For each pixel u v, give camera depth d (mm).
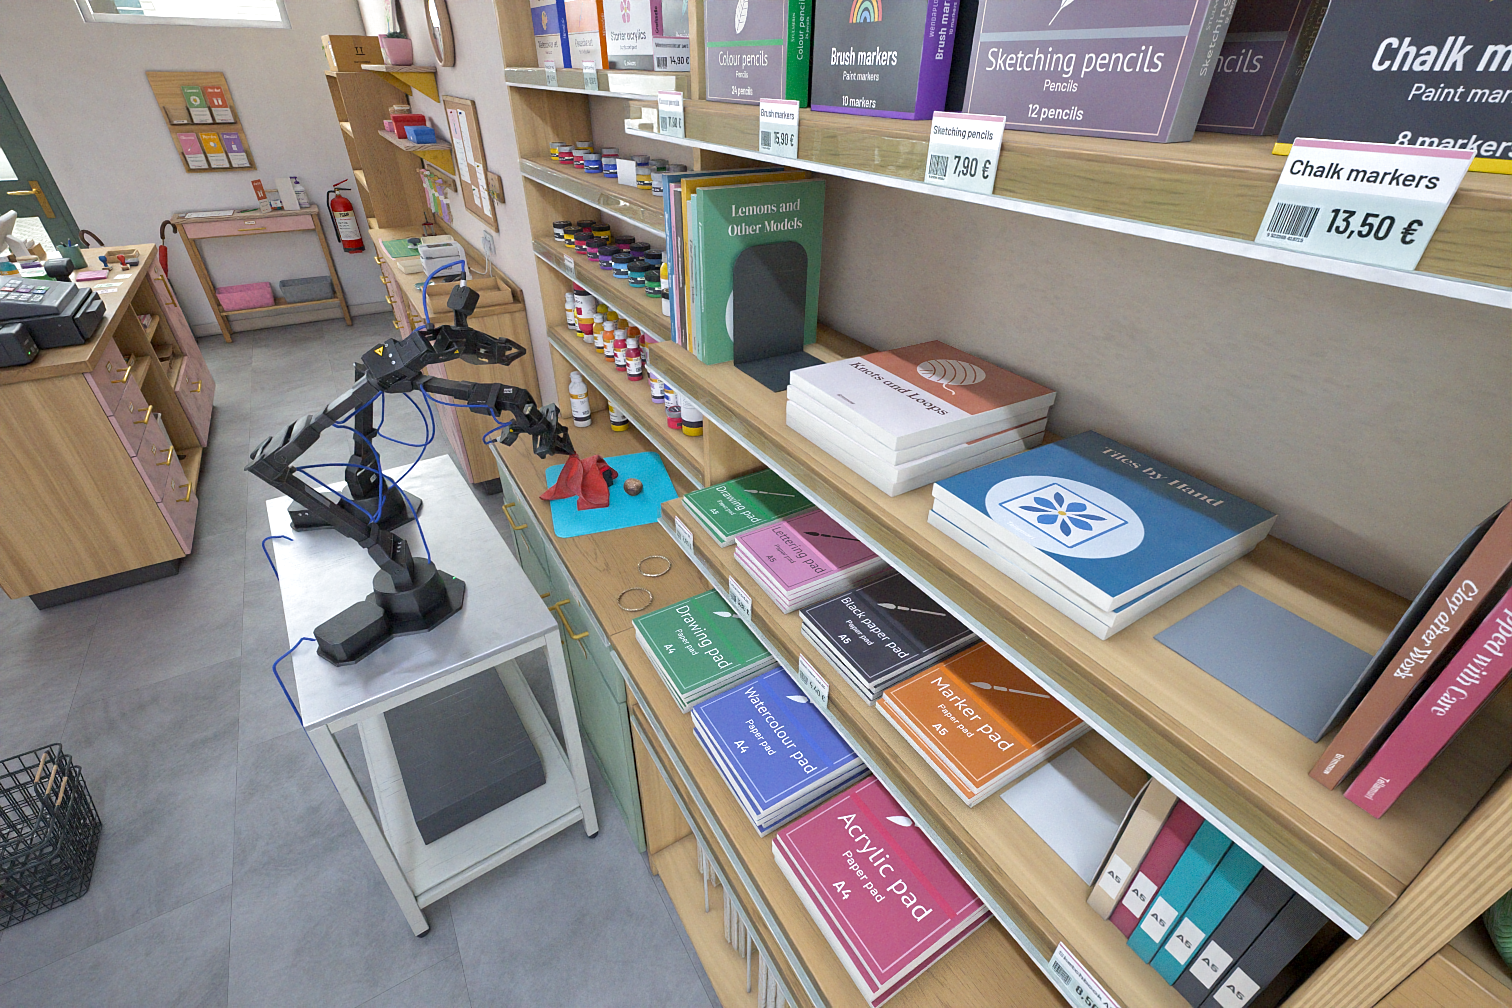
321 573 1565
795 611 959
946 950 829
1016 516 570
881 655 834
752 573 1009
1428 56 313
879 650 841
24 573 2492
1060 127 474
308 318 5463
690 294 953
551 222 1800
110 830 1860
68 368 2273
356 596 1499
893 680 817
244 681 2308
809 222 939
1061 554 526
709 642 1206
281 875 1761
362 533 1336
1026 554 542
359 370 1491
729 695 1092
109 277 3150
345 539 1677
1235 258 588
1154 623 523
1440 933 339
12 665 2360
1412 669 351
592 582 1428
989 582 562
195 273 4982
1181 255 624
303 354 4879
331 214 5143
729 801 1006
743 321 936
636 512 1646
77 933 1642
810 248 960
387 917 1676
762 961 1219
